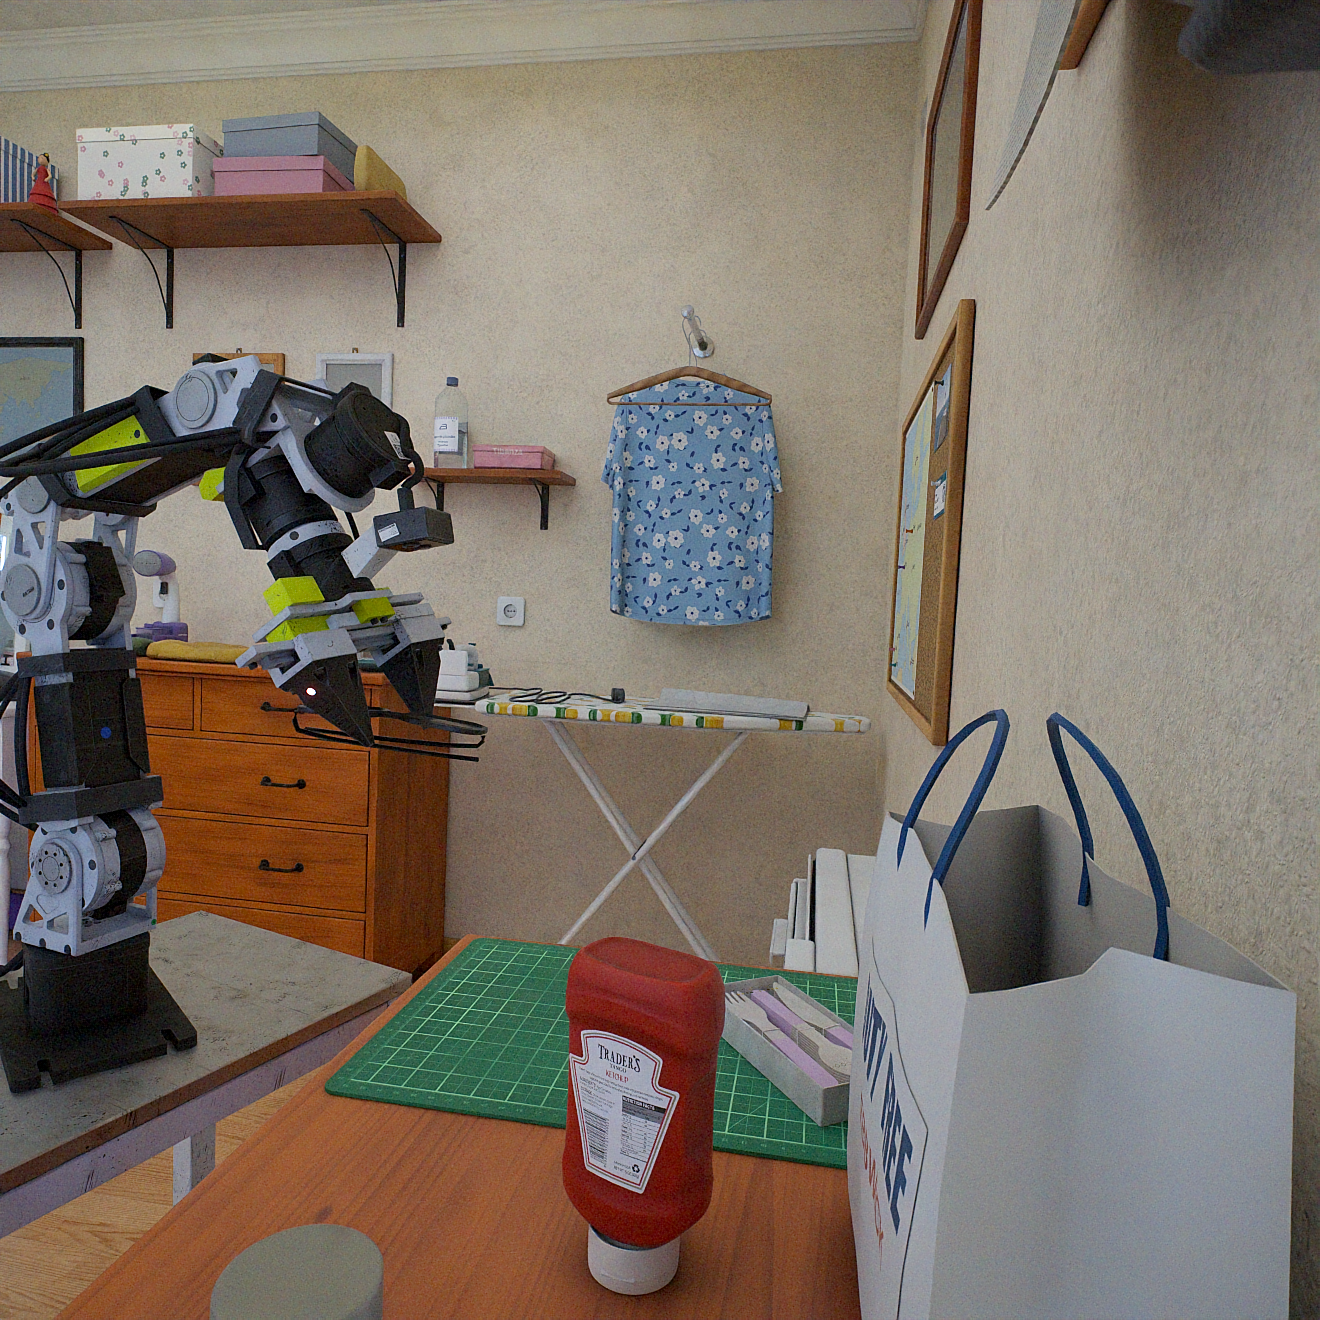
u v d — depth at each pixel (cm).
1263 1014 26.5
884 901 46.0
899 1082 35.7
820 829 257.7
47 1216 162.1
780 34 245.8
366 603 66.2
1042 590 77.5
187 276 281.8
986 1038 27.7
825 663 255.0
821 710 255.9
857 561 252.1
